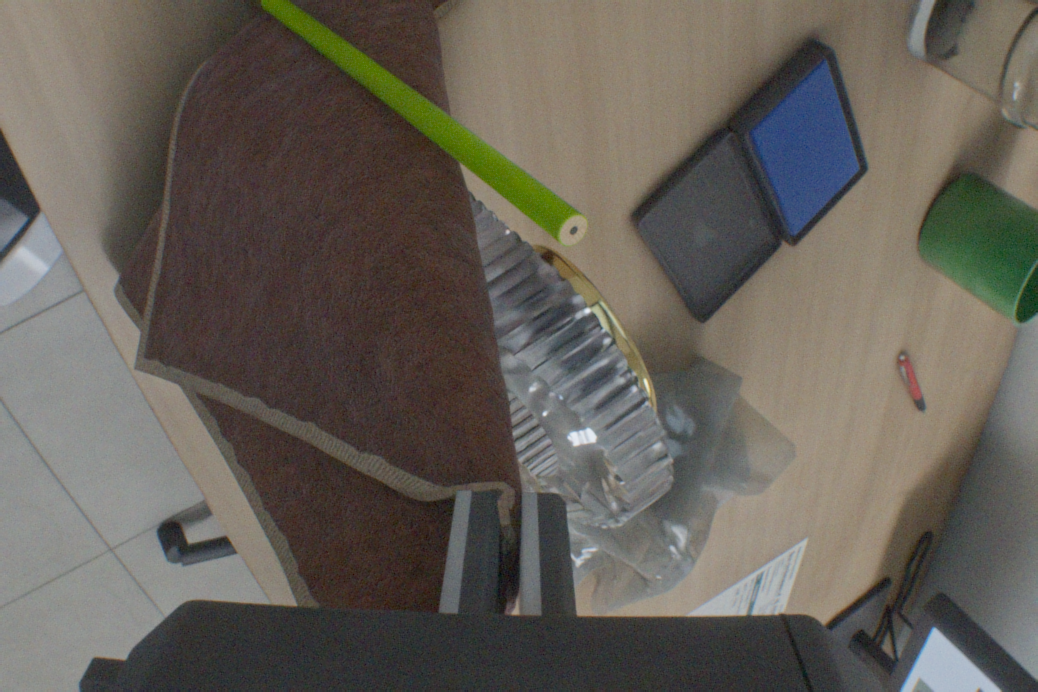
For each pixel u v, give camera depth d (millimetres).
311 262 239
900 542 1071
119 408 1255
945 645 903
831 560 958
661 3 410
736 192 510
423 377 208
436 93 253
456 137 210
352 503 228
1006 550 1067
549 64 397
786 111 477
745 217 528
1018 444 976
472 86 383
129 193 327
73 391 1198
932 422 898
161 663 115
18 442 1190
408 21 264
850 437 796
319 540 230
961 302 776
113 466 1303
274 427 255
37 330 1118
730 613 877
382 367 217
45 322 1119
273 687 112
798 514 829
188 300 291
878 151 572
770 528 810
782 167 502
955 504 1126
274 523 241
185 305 292
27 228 850
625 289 511
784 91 467
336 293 230
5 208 806
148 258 316
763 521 792
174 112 319
